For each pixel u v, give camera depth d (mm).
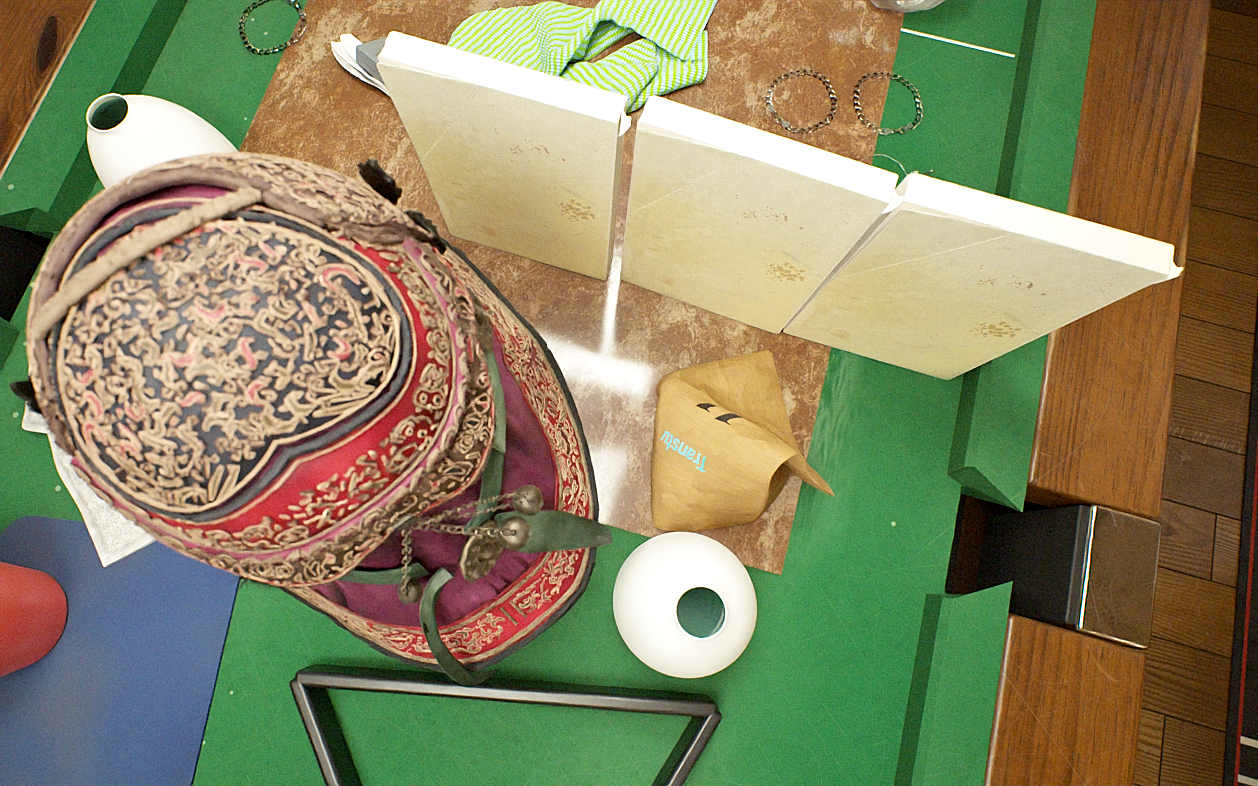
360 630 345
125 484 188
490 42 618
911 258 400
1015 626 471
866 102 609
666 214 445
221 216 177
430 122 419
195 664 498
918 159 598
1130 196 546
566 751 489
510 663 503
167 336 167
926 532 525
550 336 559
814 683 500
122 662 498
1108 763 451
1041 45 580
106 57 574
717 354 555
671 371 552
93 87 568
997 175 594
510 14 625
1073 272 368
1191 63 574
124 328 167
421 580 301
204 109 608
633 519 525
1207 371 1368
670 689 499
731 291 515
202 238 174
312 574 234
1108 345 517
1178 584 1274
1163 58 575
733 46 622
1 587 440
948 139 603
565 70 604
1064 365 513
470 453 241
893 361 547
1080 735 455
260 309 174
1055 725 456
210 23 629
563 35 610
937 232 367
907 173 595
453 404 226
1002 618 472
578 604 512
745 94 611
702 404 498
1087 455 498
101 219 189
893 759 488
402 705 496
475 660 349
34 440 540
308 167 212
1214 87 1518
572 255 541
